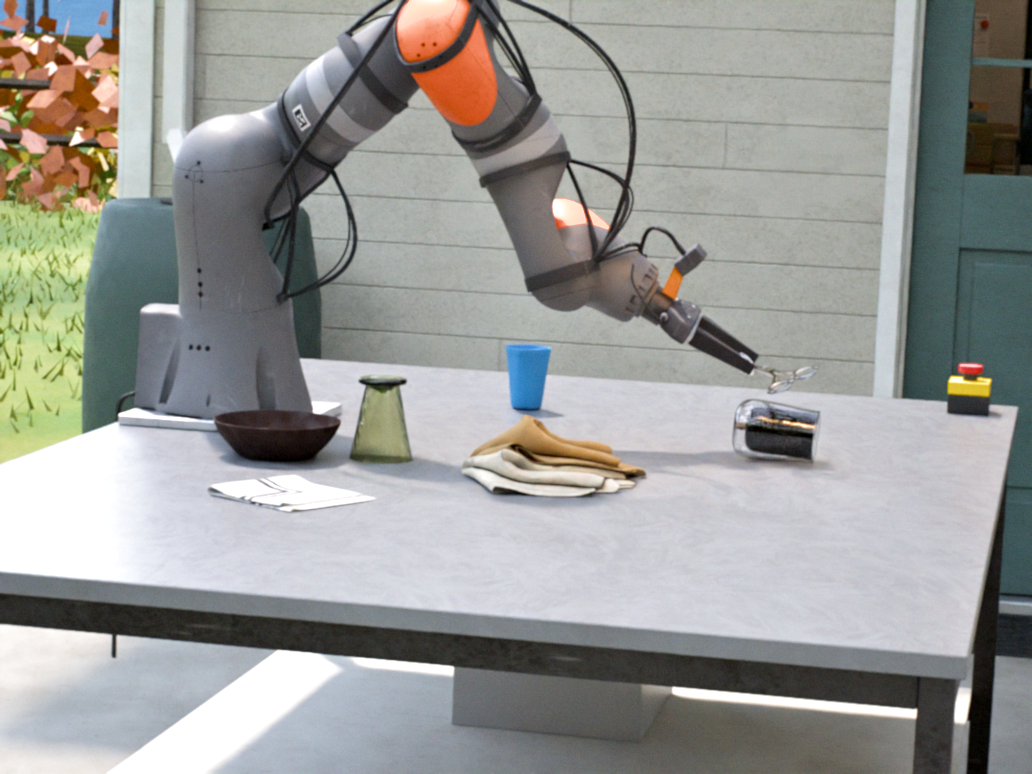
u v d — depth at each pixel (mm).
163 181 6540
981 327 6202
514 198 3635
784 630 2569
